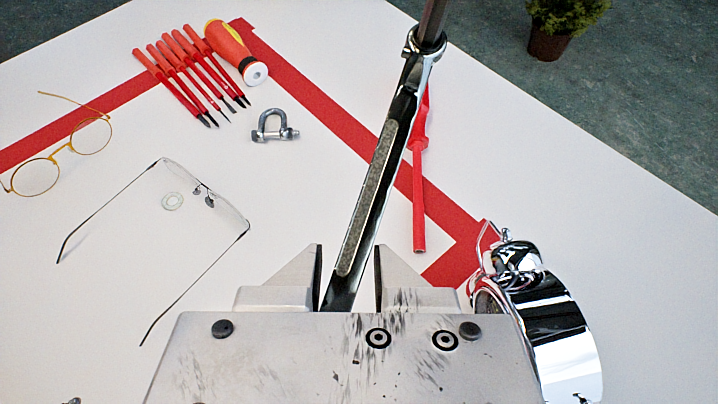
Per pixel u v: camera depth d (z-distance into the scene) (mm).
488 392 121
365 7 689
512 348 132
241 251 490
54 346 444
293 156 552
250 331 136
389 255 189
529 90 1820
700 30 1962
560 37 1769
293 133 557
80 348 443
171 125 582
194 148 562
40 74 634
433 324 139
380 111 584
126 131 578
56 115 595
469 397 120
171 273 479
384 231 497
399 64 626
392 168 197
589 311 447
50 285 476
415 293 157
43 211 522
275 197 523
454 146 553
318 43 652
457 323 139
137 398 418
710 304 448
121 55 649
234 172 542
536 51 1877
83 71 635
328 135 567
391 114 200
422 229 482
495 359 129
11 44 2037
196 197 526
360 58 634
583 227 493
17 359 439
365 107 588
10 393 424
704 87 1800
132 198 527
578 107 1768
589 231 490
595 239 486
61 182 541
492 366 127
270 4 698
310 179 534
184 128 578
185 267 482
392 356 130
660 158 1638
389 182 196
